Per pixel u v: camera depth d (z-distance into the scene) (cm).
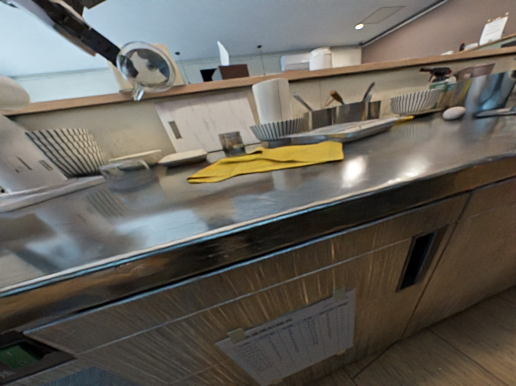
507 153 18.7
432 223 23.1
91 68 323.8
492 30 258.8
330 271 21.7
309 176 21.7
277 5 238.6
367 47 424.2
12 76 303.8
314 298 23.8
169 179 33.9
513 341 51.1
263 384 33.7
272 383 35.5
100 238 14.9
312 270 20.5
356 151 30.6
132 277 12.5
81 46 29.0
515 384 43.8
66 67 305.4
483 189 22.7
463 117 49.6
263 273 18.2
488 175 19.2
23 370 17.9
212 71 369.8
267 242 14.6
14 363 16.1
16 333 15.7
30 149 35.9
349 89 84.9
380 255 23.2
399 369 49.5
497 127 30.6
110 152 70.2
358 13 292.6
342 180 18.6
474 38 276.4
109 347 17.0
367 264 23.4
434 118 58.8
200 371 24.6
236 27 273.1
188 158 47.9
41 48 244.0
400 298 33.0
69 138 48.7
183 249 12.6
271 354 28.1
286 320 24.1
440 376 47.0
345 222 16.2
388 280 27.7
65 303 12.0
